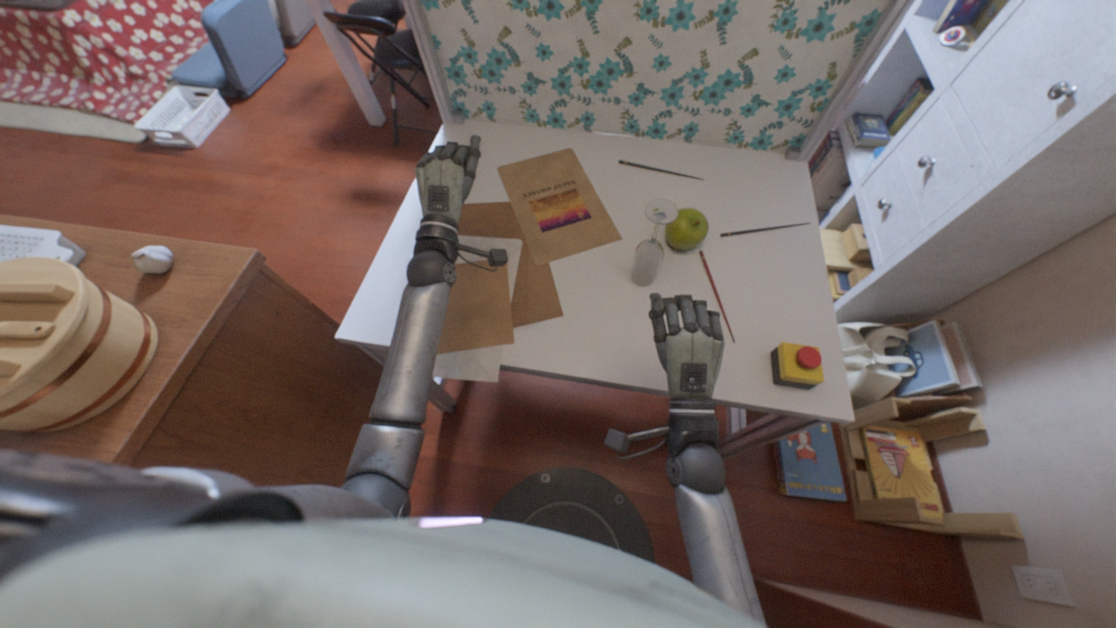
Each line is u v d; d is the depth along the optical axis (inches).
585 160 41.24
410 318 21.47
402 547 4.14
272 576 3.47
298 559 3.64
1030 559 39.00
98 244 28.23
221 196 76.10
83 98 89.73
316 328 35.35
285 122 87.02
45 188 77.25
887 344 53.28
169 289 26.35
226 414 27.71
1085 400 36.37
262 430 30.97
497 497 50.26
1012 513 39.99
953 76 41.48
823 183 66.76
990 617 41.92
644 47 34.87
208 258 27.60
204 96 91.72
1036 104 32.70
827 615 26.38
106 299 21.98
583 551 7.87
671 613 4.22
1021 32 34.83
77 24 84.71
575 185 39.40
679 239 32.98
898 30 51.33
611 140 42.78
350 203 75.13
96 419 22.13
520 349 30.75
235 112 88.78
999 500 42.61
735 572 16.52
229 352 27.30
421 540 4.87
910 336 51.96
